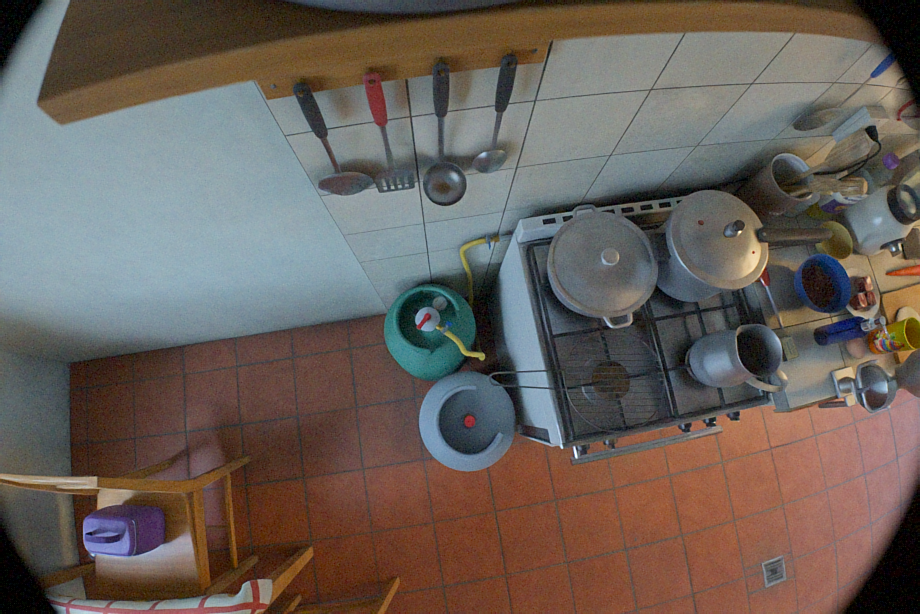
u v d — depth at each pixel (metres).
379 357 1.872
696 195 0.930
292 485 1.735
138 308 1.319
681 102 0.735
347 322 1.911
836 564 1.635
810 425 1.800
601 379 0.978
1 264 0.859
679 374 1.031
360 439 1.786
